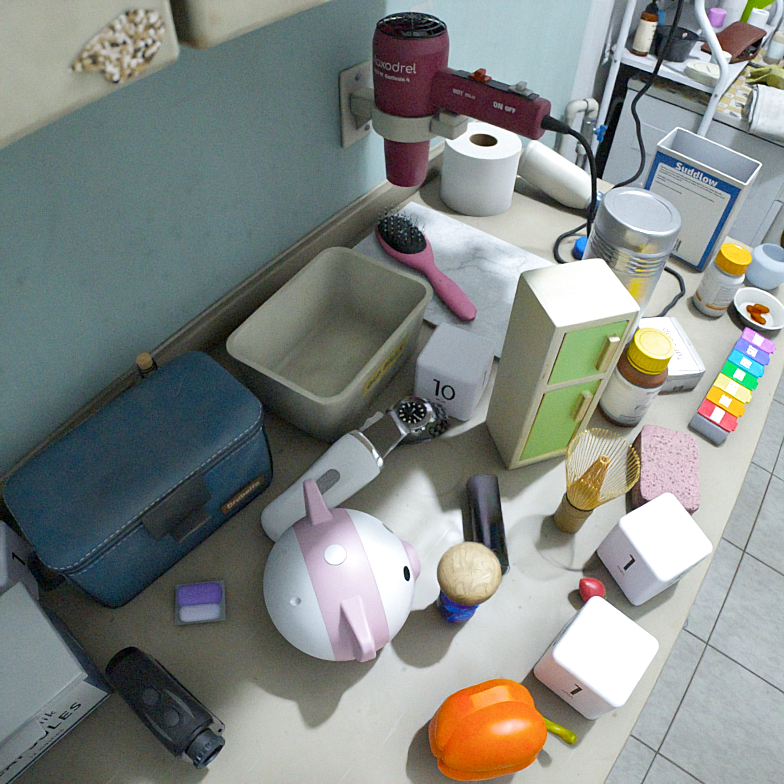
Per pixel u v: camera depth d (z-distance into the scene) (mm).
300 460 602
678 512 486
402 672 475
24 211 428
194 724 383
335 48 607
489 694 403
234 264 671
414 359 683
